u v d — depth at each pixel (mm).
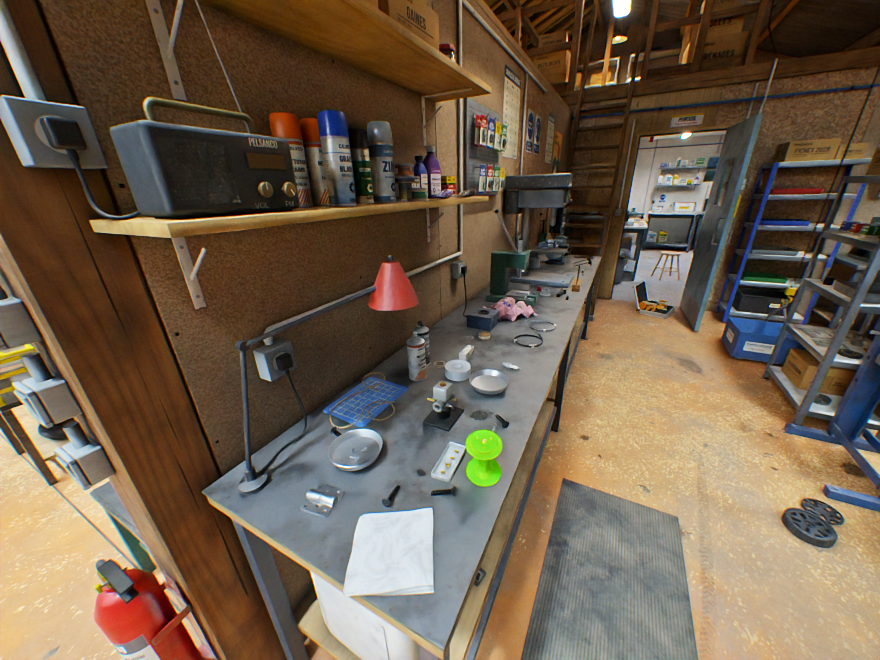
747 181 3679
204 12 650
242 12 681
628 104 3749
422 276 1551
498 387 1143
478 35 1660
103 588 716
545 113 3033
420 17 888
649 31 3613
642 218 6476
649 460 1984
